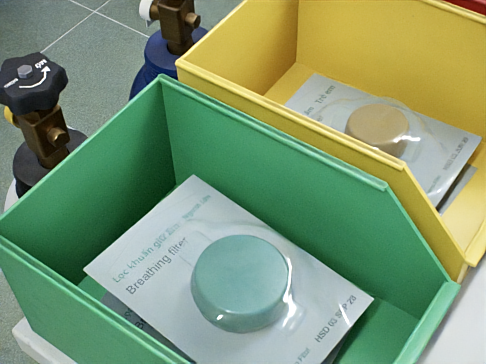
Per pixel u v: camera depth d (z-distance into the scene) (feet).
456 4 1.937
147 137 1.805
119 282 1.591
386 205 1.538
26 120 2.067
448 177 1.881
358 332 1.735
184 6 2.392
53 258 1.699
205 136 1.786
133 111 1.704
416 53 2.035
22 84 1.963
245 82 2.112
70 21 7.275
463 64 1.965
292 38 2.249
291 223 1.811
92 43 7.049
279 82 2.290
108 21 7.255
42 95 1.948
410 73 2.096
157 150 1.873
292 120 1.643
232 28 1.911
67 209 1.658
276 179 1.723
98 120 6.387
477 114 2.049
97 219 1.782
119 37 7.093
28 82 1.967
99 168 1.692
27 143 2.168
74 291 1.368
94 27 7.203
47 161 2.200
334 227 1.709
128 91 6.608
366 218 1.610
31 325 1.750
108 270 1.609
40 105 1.972
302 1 2.161
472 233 1.904
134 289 1.582
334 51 2.218
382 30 2.053
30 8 7.429
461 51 1.940
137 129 1.752
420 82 2.096
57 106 2.098
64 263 1.747
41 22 7.280
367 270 1.745
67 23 7.256
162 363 1.318
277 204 1.793
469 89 2.008
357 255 1.728
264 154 1.685
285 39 2.210
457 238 1.896
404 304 1.745
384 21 2.028
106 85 6.667
